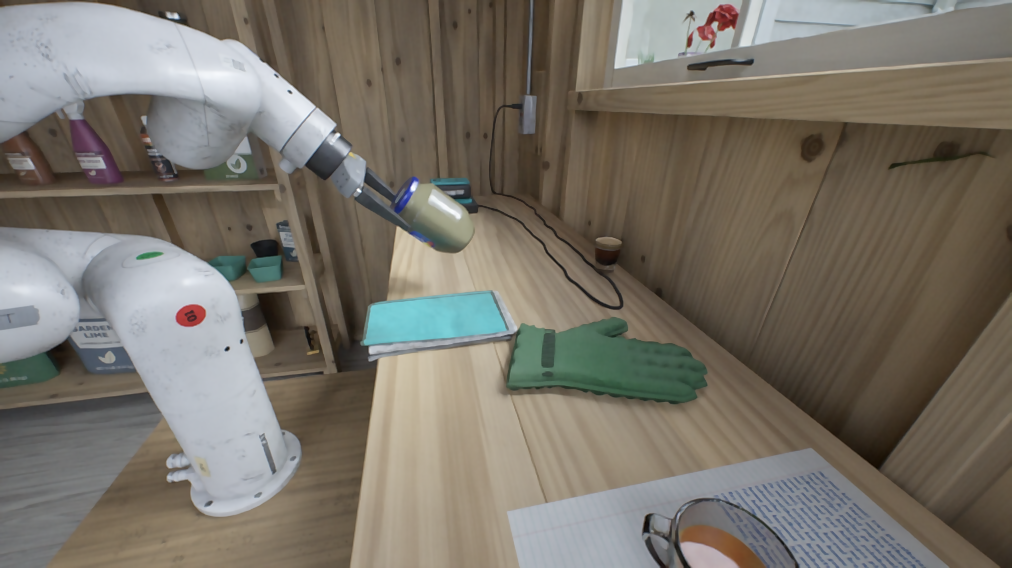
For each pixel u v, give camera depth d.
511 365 0.424
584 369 0.406
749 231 0.516
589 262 0.728
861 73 0.302
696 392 0.408
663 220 0.700
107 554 0.400
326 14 1.374
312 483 0.478
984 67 0.237
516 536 0.270
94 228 1.533
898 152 0.349
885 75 0.286
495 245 0.826
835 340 0.418
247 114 0.353
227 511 0.435
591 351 0.436
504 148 1.647
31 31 0.249
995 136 0.290
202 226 1.614
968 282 0.311
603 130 0.894
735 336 0.556
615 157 0.850
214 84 0.316
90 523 0.430
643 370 0.407
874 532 0.275
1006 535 0.302
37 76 0.252
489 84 1.595
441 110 1.543
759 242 0.502
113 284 0.323
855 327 0.397
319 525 0.430
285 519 0.436
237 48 0.393
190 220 1.594
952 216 0.317
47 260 0.311
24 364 1.418
